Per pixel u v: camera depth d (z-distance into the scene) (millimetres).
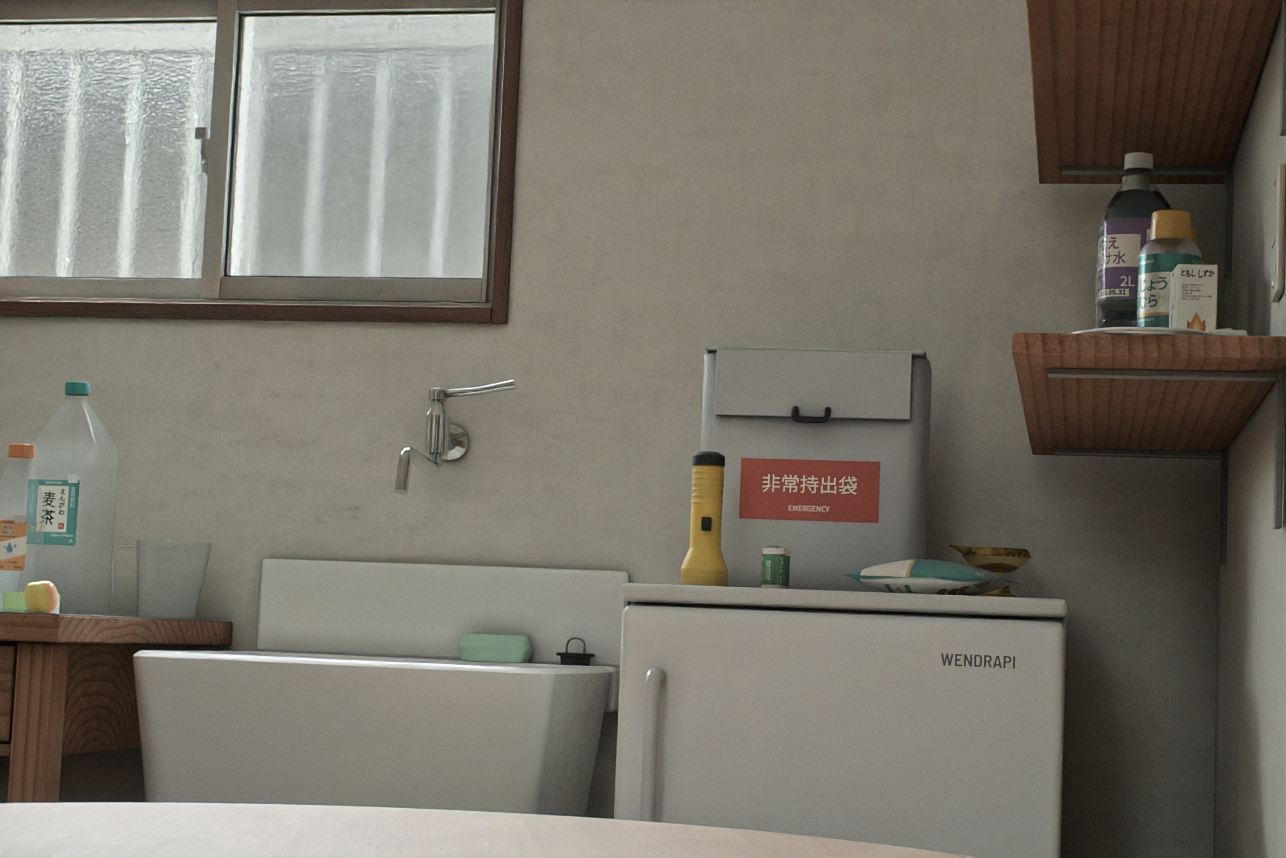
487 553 3112
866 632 2447
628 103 3136
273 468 3182
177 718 2680
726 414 2798
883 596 2452
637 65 3139
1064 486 2974
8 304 3269
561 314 3125
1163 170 2844
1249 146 2558
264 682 2658
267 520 3177
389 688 2629
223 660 2667
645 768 2434
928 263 3036
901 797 2423
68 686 2733
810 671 2455
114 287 3385
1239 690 2505
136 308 3232
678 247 3103
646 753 2436
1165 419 2452
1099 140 2717
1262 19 2180
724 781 2461
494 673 2605
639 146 3127
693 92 3120
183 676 2677
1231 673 2638
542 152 3153
